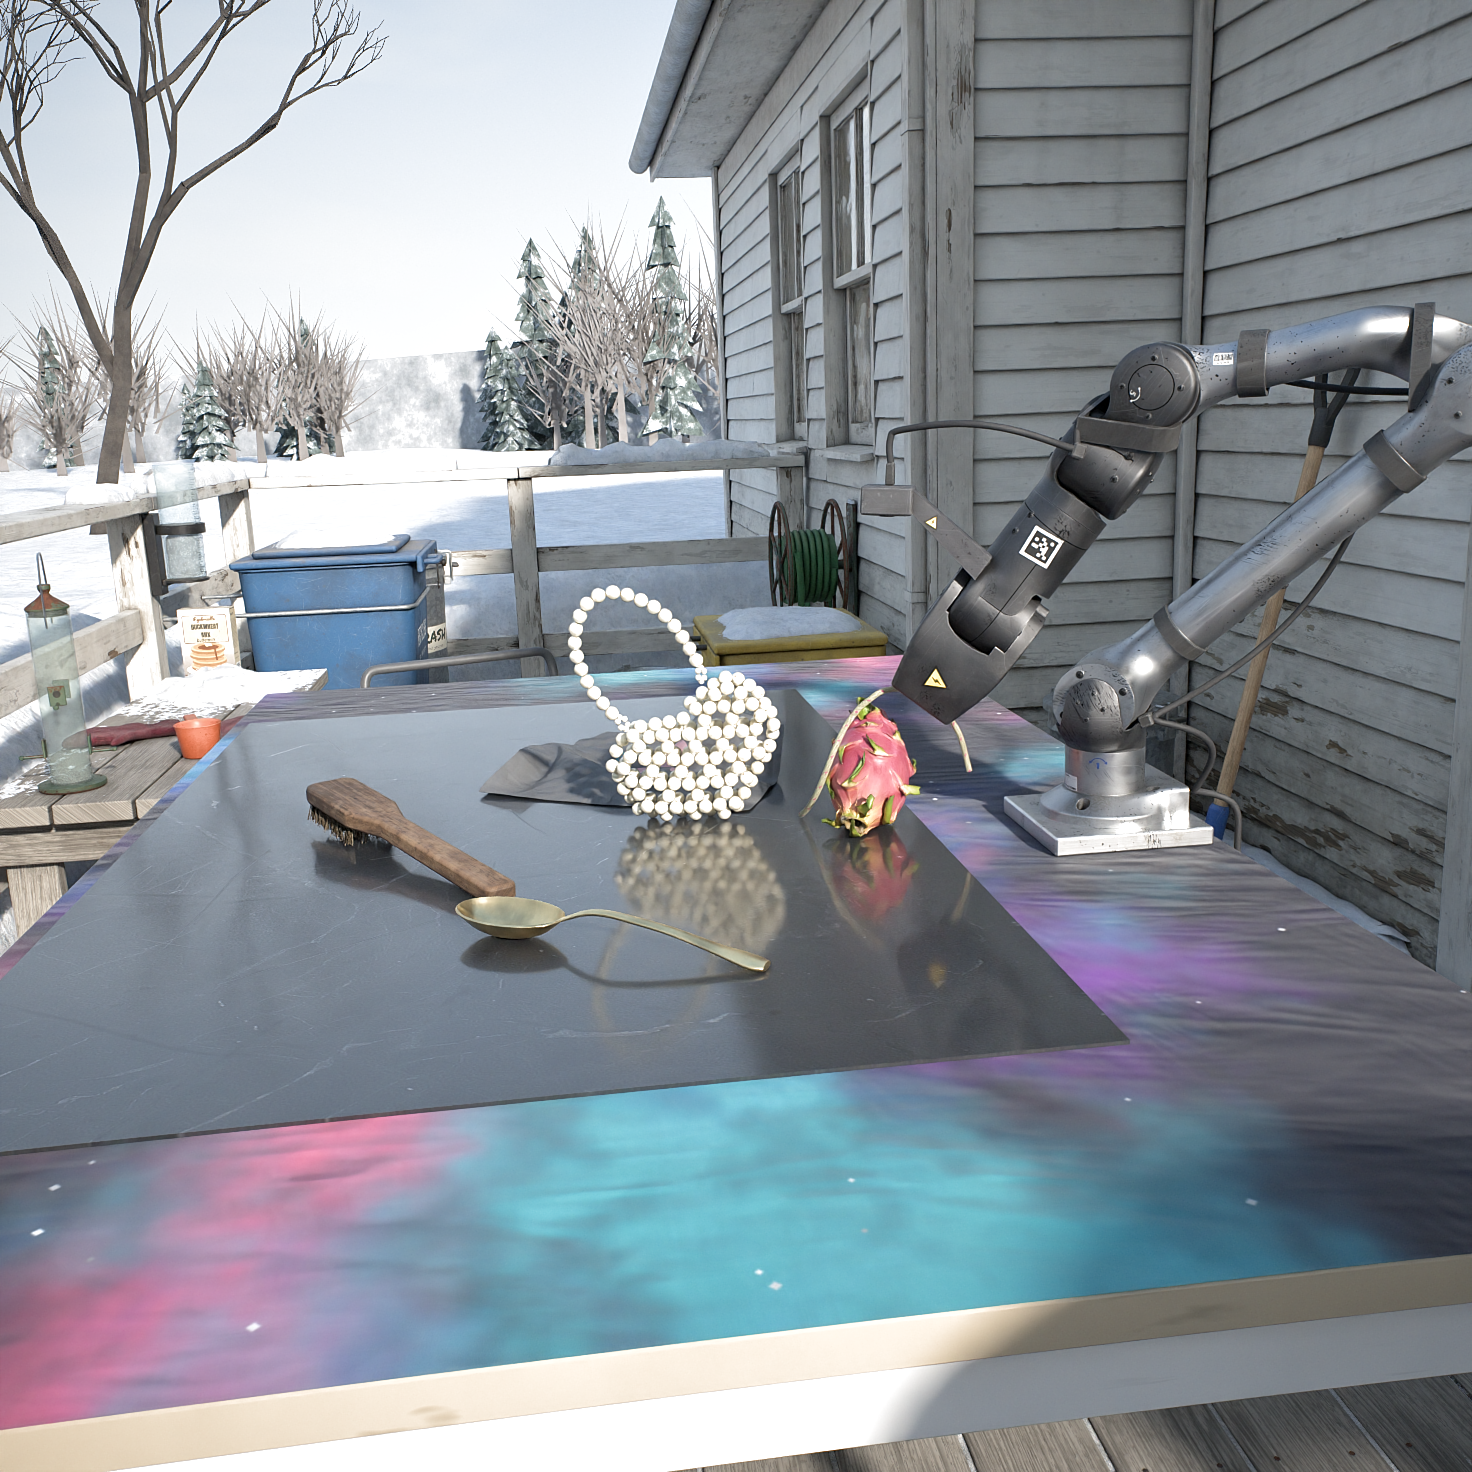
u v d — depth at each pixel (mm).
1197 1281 586
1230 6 3196
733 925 1002
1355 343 1026
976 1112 730
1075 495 1144
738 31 4672
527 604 5154
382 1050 824
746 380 6663
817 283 4778
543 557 5150
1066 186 3352
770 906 1038
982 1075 770
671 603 5469
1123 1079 760
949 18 3208
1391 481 1028
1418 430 1010
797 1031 827
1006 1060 787
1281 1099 733
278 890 1119
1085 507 1118
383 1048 827
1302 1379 614
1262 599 1098
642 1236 632
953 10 3206
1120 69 3302
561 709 1775
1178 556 3538
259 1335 575
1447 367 990
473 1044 827
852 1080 770
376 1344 566
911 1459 1483
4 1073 816
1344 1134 697
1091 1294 580
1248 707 2912
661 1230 636
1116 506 1115
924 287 3360
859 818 1185
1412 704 2676
